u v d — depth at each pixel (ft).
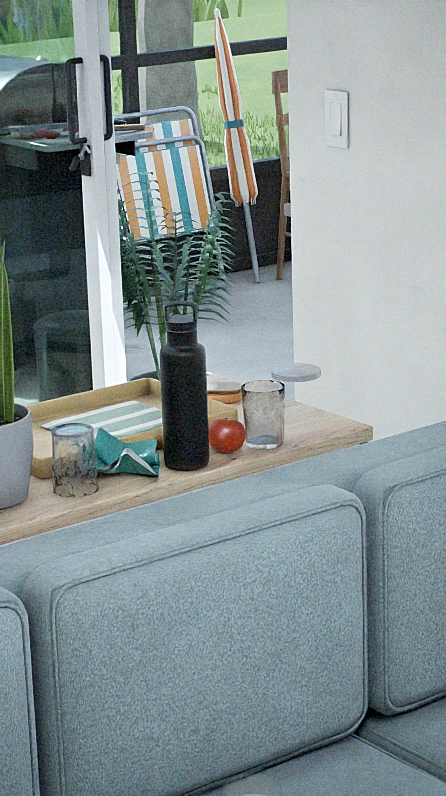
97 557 8.350
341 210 12.847
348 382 13.157
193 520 8.778
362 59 12.372
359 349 12.989
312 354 13.418
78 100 15.524
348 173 12.712
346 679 9.227
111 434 10.305
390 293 12.613
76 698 8.281
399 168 12.295
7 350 9.268
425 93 11.961
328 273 13.094
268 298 24.451
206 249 17.256
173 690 8.541
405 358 12.623
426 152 12.061
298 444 10.163
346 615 9.124
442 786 8.969
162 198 24.465
